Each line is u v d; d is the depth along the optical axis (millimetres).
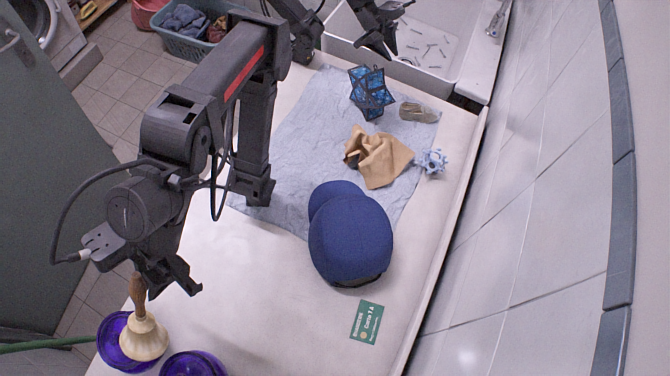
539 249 404
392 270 807
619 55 347
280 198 857
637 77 306
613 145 312
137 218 341
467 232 763
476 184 865
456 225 891
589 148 370
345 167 911
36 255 1173
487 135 965
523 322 363
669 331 170
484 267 567
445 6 1537
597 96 388
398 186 901
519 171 593
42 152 1078
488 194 728
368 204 746
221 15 2238
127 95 1985
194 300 735
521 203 526
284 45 544
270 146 917
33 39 879
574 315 278
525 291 393
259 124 637
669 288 184
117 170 320
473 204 814
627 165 276
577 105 442
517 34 1063
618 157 296
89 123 1278
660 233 211
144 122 369
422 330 753
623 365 193
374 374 705
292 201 857
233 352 698
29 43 871
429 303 805
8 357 899
